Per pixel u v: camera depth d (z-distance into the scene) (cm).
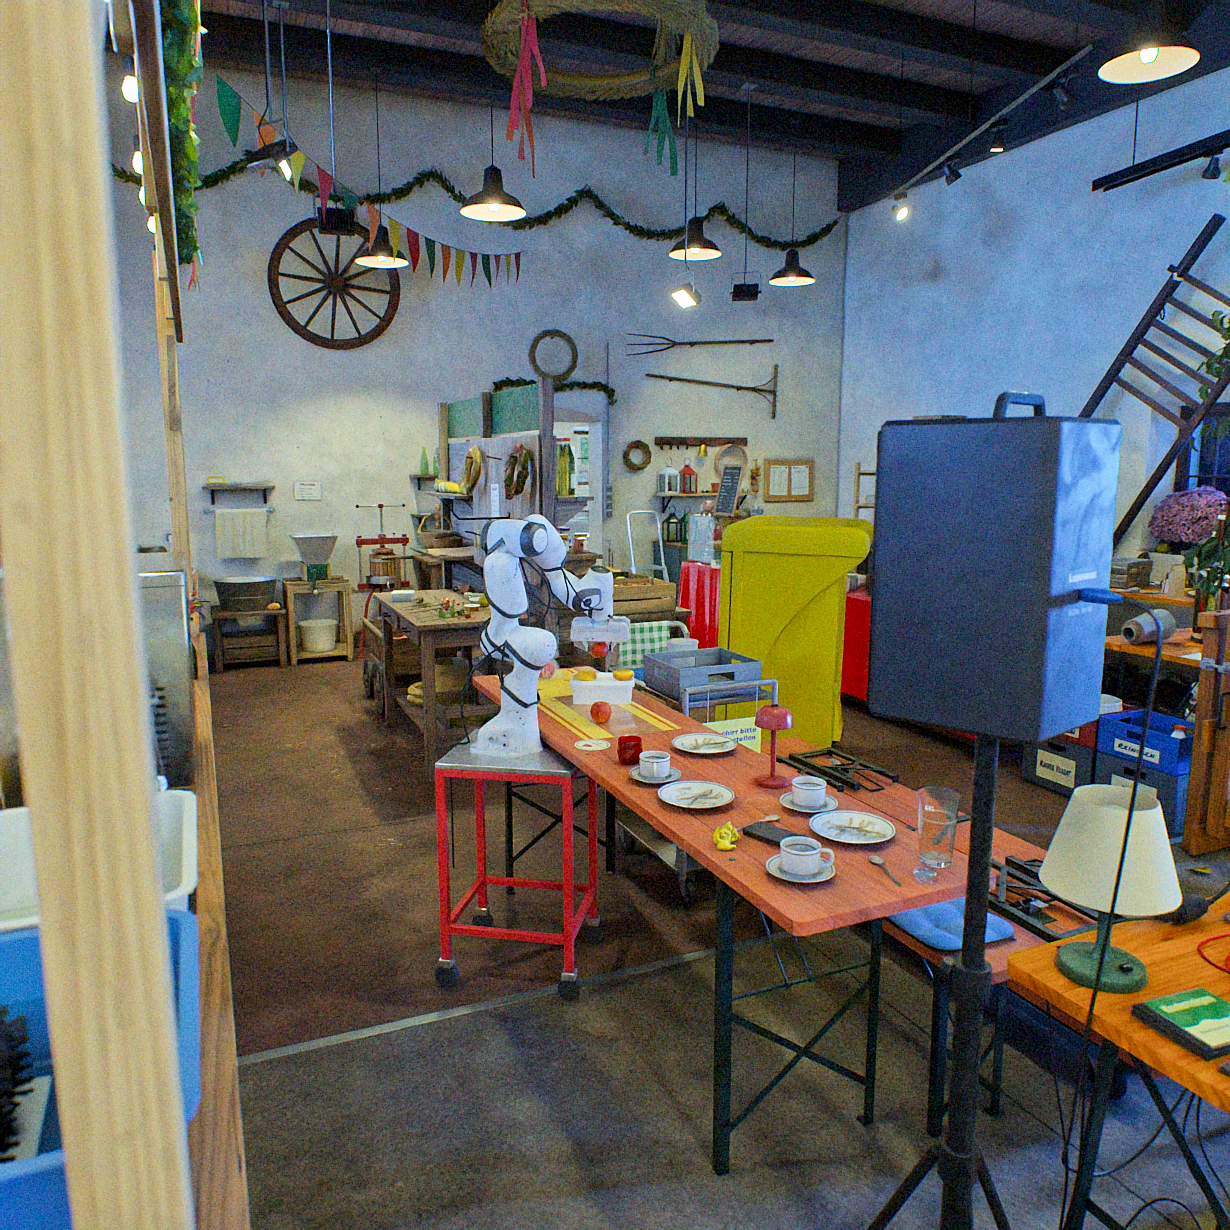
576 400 873.8
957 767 501.0
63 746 49.8
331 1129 228.8
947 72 732.2
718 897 205.5
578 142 840.3
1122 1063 252.9
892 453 135.4
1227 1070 128.4
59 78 45.6
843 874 193.3
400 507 822.8
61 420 47.7
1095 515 129.9
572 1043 263.4
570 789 273.7
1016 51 674.0
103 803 51.0
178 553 214.7
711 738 283.7
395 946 316.5
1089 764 443.0
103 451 48.6
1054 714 129.3
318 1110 235.6
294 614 748.0
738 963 305.5
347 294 771.9
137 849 52.0
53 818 50.1
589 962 306.3
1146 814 145.2
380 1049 260.5
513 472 498.7
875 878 191.4
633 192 868.5
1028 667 126.2
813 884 188.8
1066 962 154.7
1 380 46.4
